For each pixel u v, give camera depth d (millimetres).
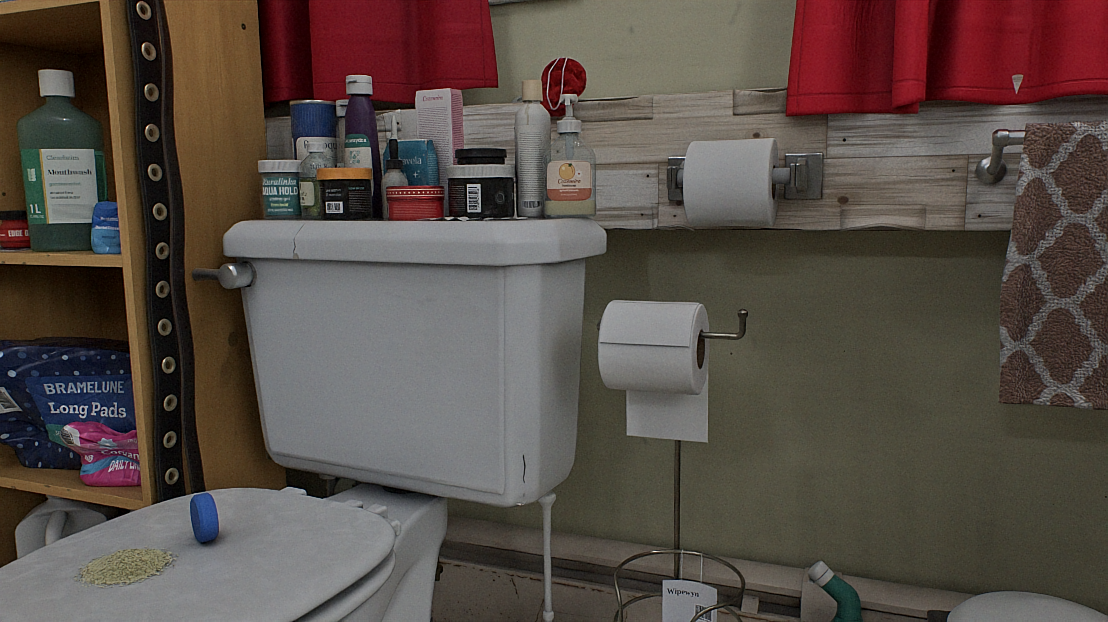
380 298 1040
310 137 1229
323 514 935
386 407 1069
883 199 1047
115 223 1135
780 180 1011
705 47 1201
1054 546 1116
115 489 1200
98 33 1270
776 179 1012
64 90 1189
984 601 979
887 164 1039
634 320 881
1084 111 954
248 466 1321
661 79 1231
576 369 1088
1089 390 911
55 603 738
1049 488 1109
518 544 1370
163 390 1133
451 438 1030
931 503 1168
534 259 946
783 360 1219
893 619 1160
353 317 1066
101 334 1519
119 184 1088
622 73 1252
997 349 1110
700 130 1121
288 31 1340
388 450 1081
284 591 758
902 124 1027
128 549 824
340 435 1115
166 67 1069
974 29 957
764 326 1223
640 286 1286
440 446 1040
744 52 1182
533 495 1029
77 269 1469
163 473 1145
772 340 1221
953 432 1145
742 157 989
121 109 1077
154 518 931
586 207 1044
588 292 1320
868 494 1199
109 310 1506
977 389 1126
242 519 923
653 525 1332
